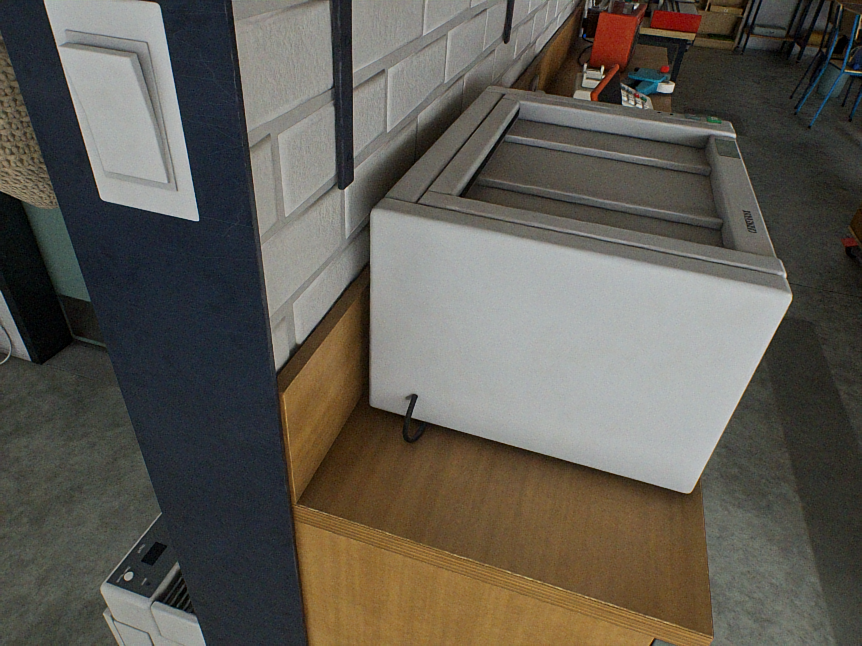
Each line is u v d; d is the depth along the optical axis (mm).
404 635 577
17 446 1653
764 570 1497
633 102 1440
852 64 4543
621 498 534
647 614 448
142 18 290
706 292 421
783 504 1671
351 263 548
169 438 496
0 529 1446
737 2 7249
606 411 507
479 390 538
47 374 1892
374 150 545
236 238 352
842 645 1355
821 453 1842
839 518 1645
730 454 1812
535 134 717
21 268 1772
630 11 1823
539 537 495
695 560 488
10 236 1714
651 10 4090
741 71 6325
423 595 525
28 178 394
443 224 456
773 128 4677
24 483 1557
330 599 582
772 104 5283
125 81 302
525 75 1251
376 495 518
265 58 338
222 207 342
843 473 1781
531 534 497
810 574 1497
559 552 485
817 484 1739
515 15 1048
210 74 297
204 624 697
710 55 6928
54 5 301
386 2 487
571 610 469
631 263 427
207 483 518
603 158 666
